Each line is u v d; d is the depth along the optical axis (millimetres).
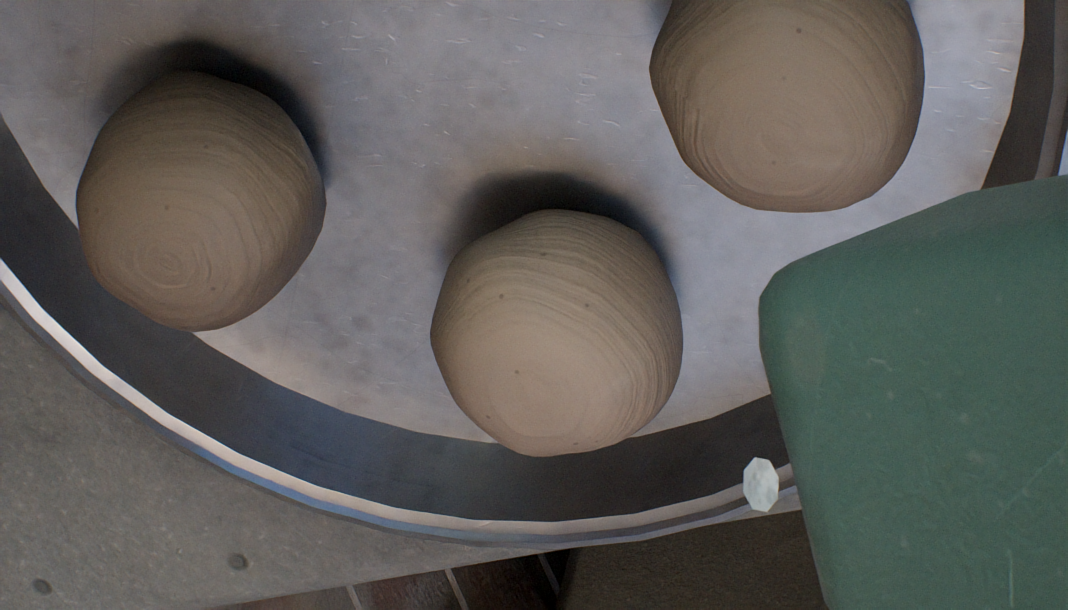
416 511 441
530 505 440
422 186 422
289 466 442
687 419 440
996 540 95
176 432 439
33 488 482
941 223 100
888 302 96
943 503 97
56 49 419
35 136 430
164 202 390
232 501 474
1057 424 92
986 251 93
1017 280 92
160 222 391
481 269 397
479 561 475
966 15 386
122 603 495
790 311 100
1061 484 92
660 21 396
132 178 392
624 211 418
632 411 401
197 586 489
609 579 981
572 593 983
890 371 97
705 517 427
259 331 446
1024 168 385
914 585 99
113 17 414
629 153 411
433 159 418
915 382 96
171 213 390
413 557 474
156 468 473
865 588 101
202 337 449
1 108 428
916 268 95
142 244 394
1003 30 386
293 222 398
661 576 970
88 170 400
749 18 358
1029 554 94
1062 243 90
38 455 477
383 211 426
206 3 409
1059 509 93
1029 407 92
